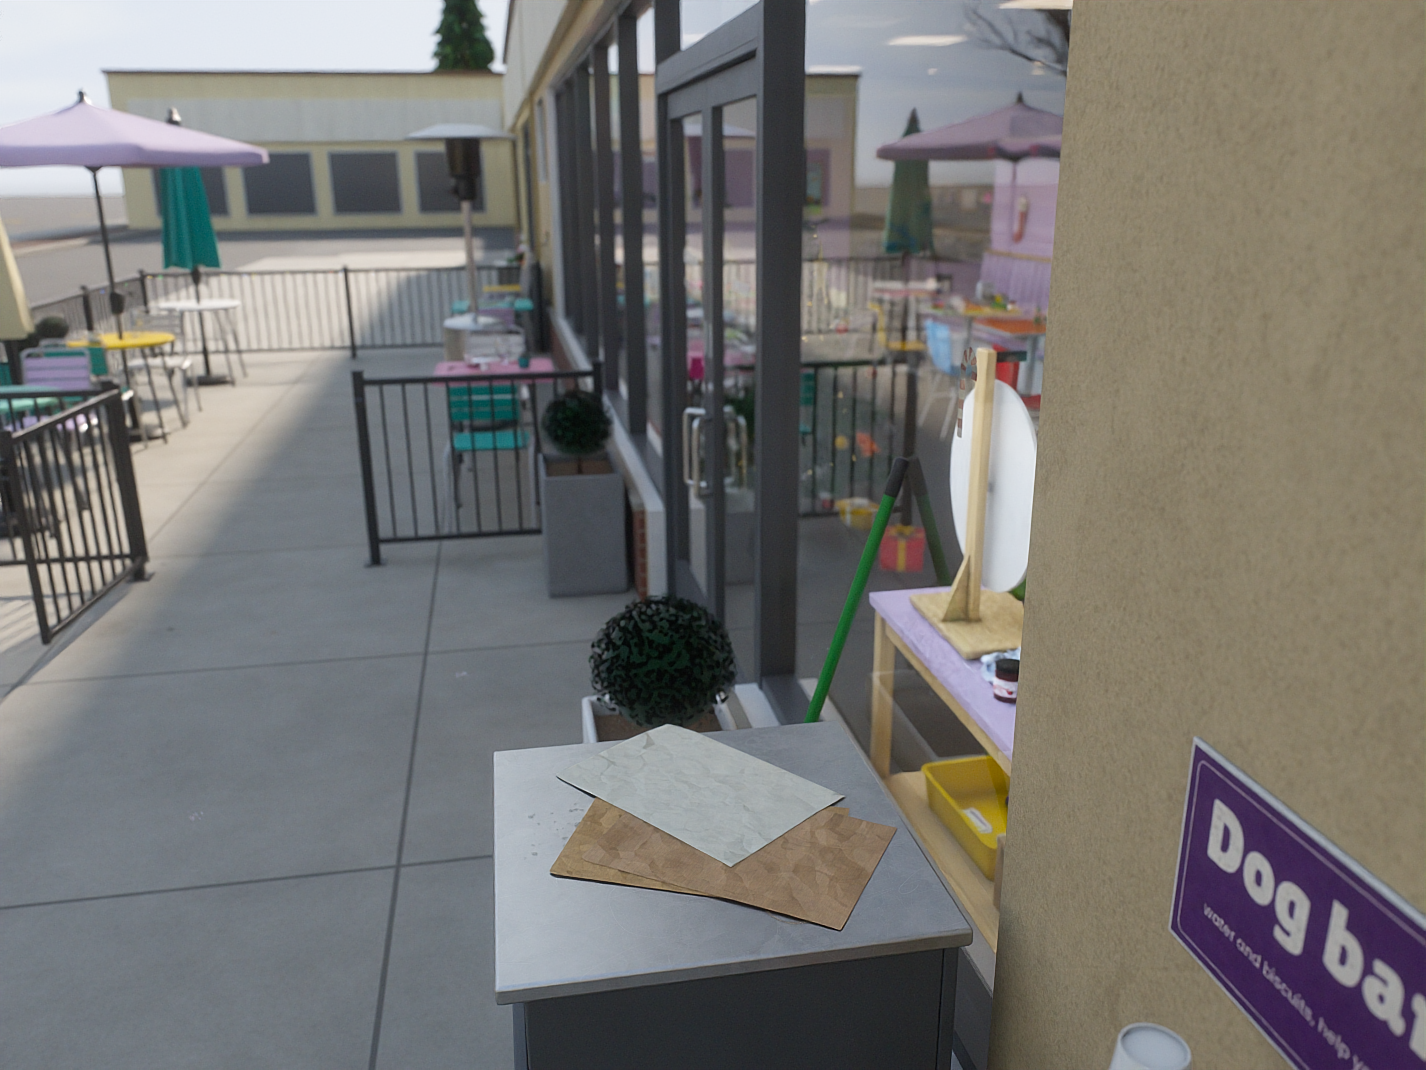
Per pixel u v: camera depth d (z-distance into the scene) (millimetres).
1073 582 1221
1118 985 1180
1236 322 925
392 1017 2633
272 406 9632
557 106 10836
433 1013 2644
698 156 3931
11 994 2719
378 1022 2618
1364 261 785
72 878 3167
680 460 4770
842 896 1429
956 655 2675
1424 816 763
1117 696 1146
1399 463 765
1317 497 845
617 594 5261
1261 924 931
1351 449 808
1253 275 900
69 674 4469
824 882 1457
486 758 3796
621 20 5573
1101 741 1183
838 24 8906
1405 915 776
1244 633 939
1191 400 992
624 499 5149
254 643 4749
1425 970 762
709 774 1723
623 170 5781
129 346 8058
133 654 4651
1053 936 1321
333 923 2966
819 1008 1377
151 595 5305
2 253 5894
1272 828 910
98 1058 2519
